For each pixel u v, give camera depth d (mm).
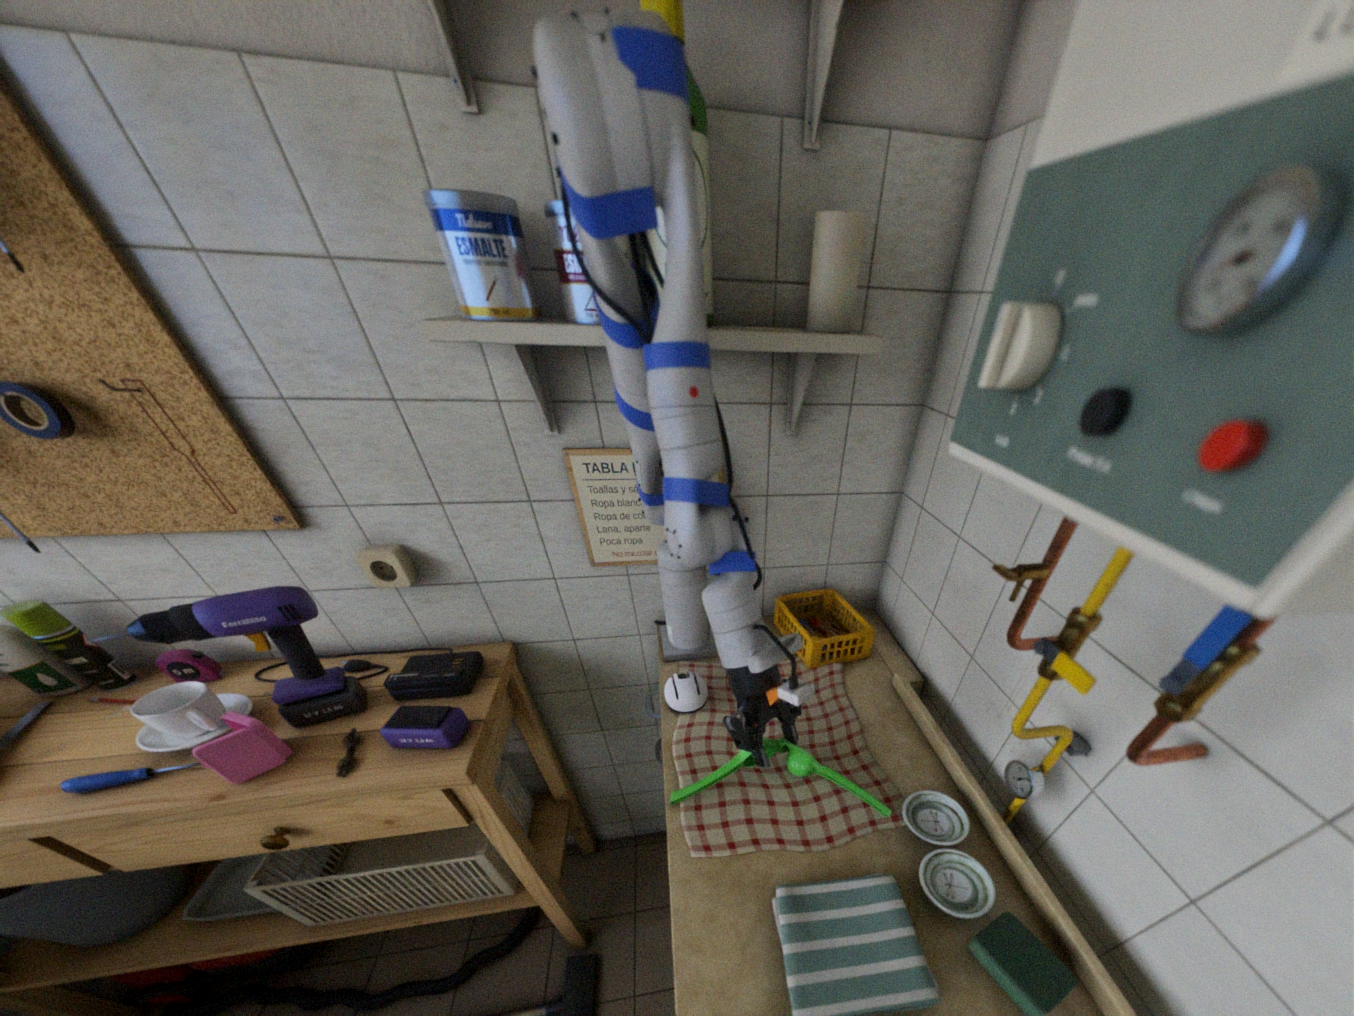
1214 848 438
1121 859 537
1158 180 234
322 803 713
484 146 539
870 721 821
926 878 587
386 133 521
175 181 516
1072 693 578
